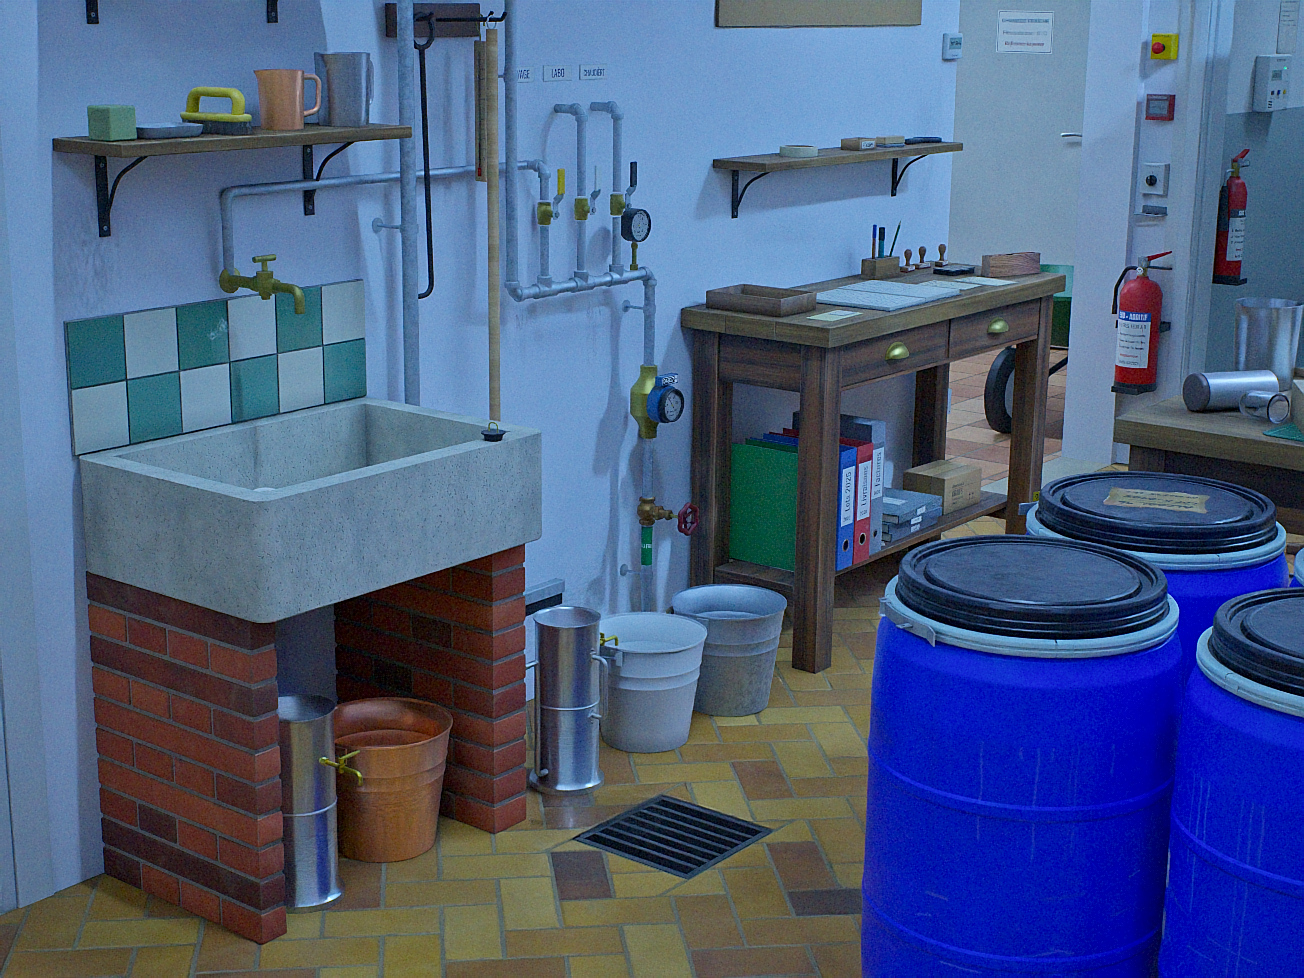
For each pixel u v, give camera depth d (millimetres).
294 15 3848
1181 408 3940
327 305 4025
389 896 3732
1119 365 7046
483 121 4217
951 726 2950
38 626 3604
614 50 4632
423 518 3614
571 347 4684
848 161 5201
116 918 3633
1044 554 3190
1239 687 2735
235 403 3873
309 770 3608
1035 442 5759
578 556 4836
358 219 4071
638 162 4772
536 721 4165
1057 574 3080
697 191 4979
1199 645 2877
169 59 3630
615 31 4624
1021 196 9555
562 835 4011
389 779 3806
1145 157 7004
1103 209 7087
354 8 3968
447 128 4234
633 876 3830
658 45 4759
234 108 3552
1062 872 2956
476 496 3721
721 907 3704
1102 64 6985
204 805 3565
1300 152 8279
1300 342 8654
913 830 3037
